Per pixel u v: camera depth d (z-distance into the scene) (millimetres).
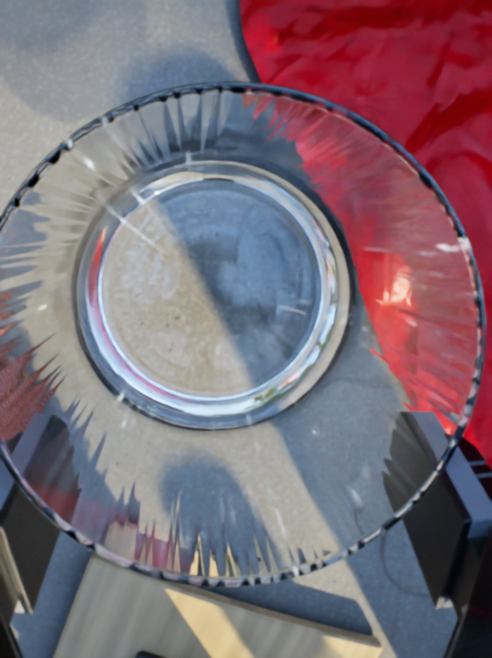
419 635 263
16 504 86
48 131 237
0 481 89
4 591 80
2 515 81
